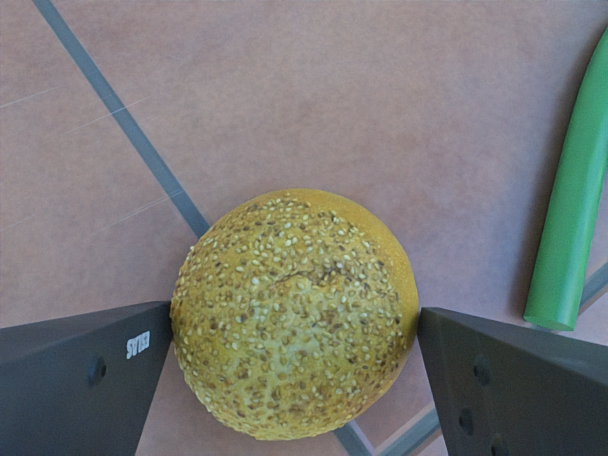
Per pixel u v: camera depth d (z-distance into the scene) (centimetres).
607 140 15.6
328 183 16.4
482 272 15.8
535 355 7.2
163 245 15.6
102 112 16.7
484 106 17.4
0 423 5.9
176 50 17.4
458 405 10.5
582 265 14.5
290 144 16.7
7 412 6.0
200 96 17.0
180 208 15.9
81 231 15.6
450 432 11.0
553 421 6.6
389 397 14.7
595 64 16.8
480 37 18.1
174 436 14.1
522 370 7.6
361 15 18.2
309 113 17.0
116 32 17.5
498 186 16.6
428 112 17.2
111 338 9.3
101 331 8.9
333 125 16.9
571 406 6.2
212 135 16.6
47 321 9.3
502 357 8.3
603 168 15.4
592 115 15.9
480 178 16.6
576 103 16.8
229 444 14.1
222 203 16.0
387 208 16.2
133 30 17.6
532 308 14.6
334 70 17.5
